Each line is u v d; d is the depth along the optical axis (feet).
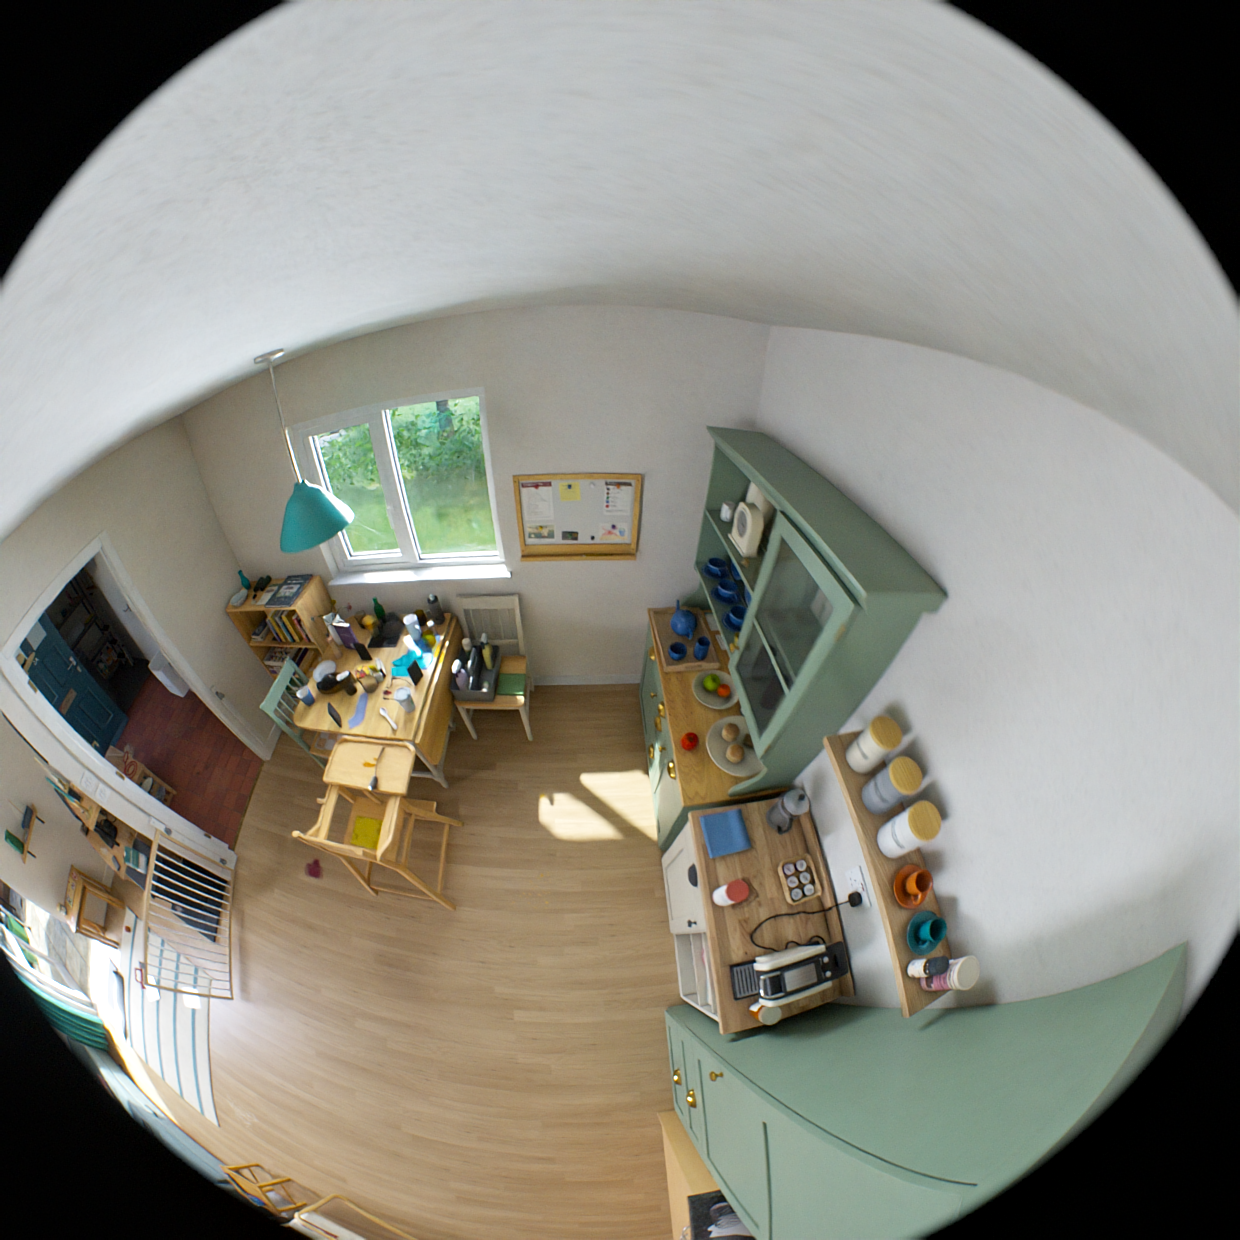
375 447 5.240
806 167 0.319
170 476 3.503
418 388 4.474
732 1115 1.029
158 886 2.076
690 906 3.923
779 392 4.357
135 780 3.450
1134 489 0.537
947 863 1.710
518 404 4.872
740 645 4.252
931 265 0.528
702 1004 3.059
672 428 5.286
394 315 2.658
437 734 5.944
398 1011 3.230
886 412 2.503
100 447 1.161
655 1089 2.619
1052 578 1.192
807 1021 1.974
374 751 4.847
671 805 5.201
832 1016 1.872
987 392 1.407
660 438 5.389
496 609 7.444
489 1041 3.165
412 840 5.872
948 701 2.068
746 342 4.359
